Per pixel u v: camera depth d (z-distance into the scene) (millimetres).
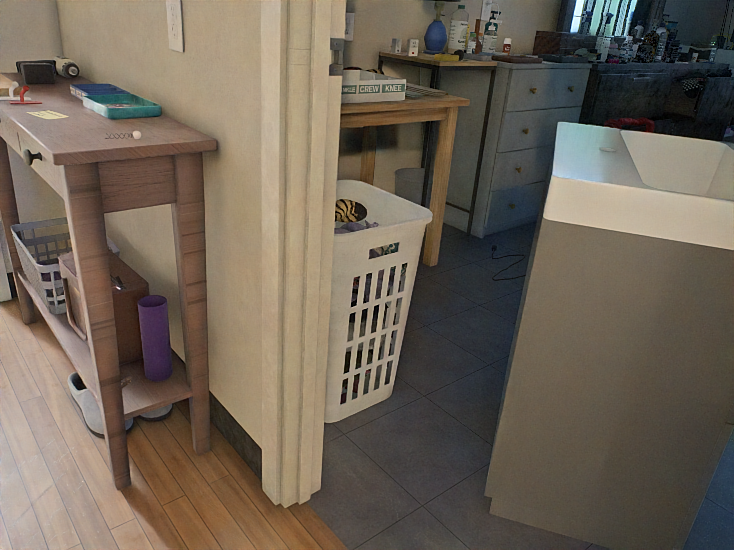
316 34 936
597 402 1175
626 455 1202
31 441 1482
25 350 1838
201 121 1247
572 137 1365
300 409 1255
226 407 1496
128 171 1111
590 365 1149
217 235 1310
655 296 1060
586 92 3164
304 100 980
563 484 1275
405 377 1858
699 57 4101
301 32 930
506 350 2053
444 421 1675
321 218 1084
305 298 1137
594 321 1113
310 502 1371
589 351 1139
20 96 1325
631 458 1201
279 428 1266
